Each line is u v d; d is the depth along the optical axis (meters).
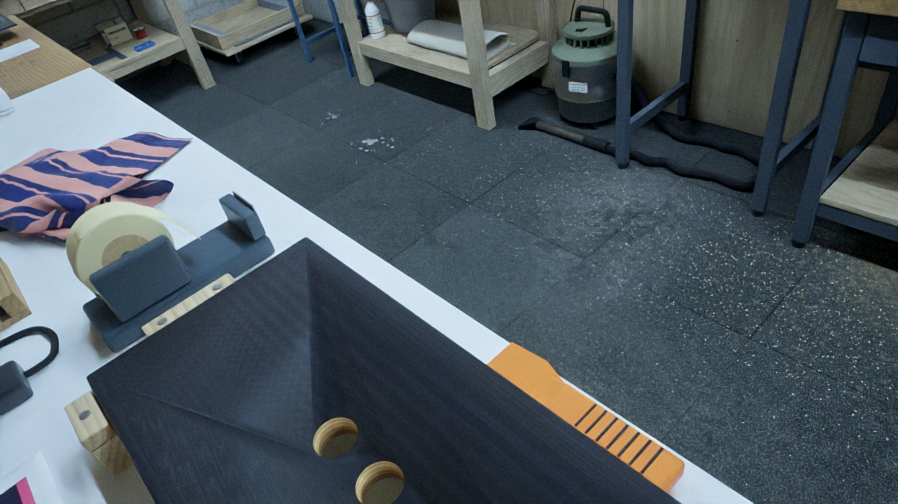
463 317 0.493
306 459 0.360
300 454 0.364
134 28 3.517
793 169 1.967
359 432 0.368
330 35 3.720
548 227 1.969
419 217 2.138
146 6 3.688
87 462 0.451
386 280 0.544
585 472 0.323
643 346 1.547
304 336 0.438
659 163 2.092
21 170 0.772
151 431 0.398
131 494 0.423
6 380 0.508
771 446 1.292
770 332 1.510
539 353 1.590
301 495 0.343
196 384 0.422
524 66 2.520
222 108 3.176
